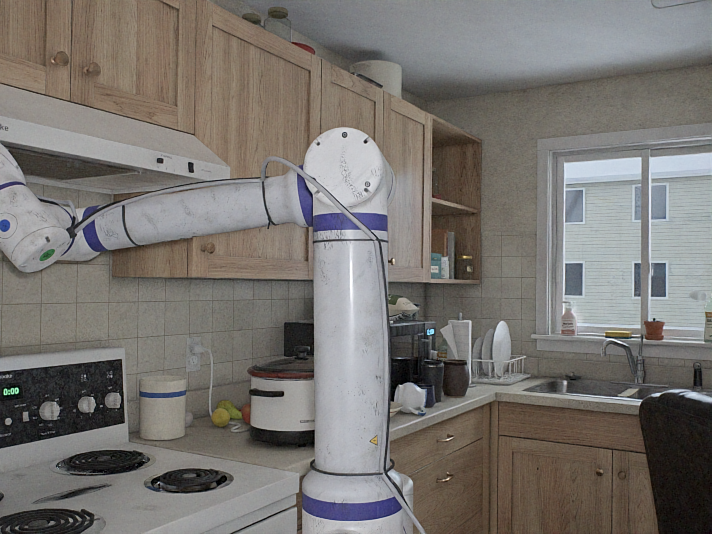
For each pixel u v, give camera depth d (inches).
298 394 74.14
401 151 114.69
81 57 61.50
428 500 97.26
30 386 67.71
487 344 129.94
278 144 86.36
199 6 74.06
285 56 87.05
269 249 84.86
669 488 74.14
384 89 118.17
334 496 39.95
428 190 122.87
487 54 120.09
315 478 41.49
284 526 63.55
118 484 61.10
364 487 40.16
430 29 108.71
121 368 77.20
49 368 69.64
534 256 138.73
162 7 70.02
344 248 40.89
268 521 61.55
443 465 101.63
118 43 65.34
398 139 113.77
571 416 111.32
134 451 71.31
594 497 109.54
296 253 89.64
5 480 61.89
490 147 144.09
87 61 62.04
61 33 59.78
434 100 150.31
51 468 65.82
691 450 68.21
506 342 131.07
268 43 84.14
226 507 56.66
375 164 40.09
